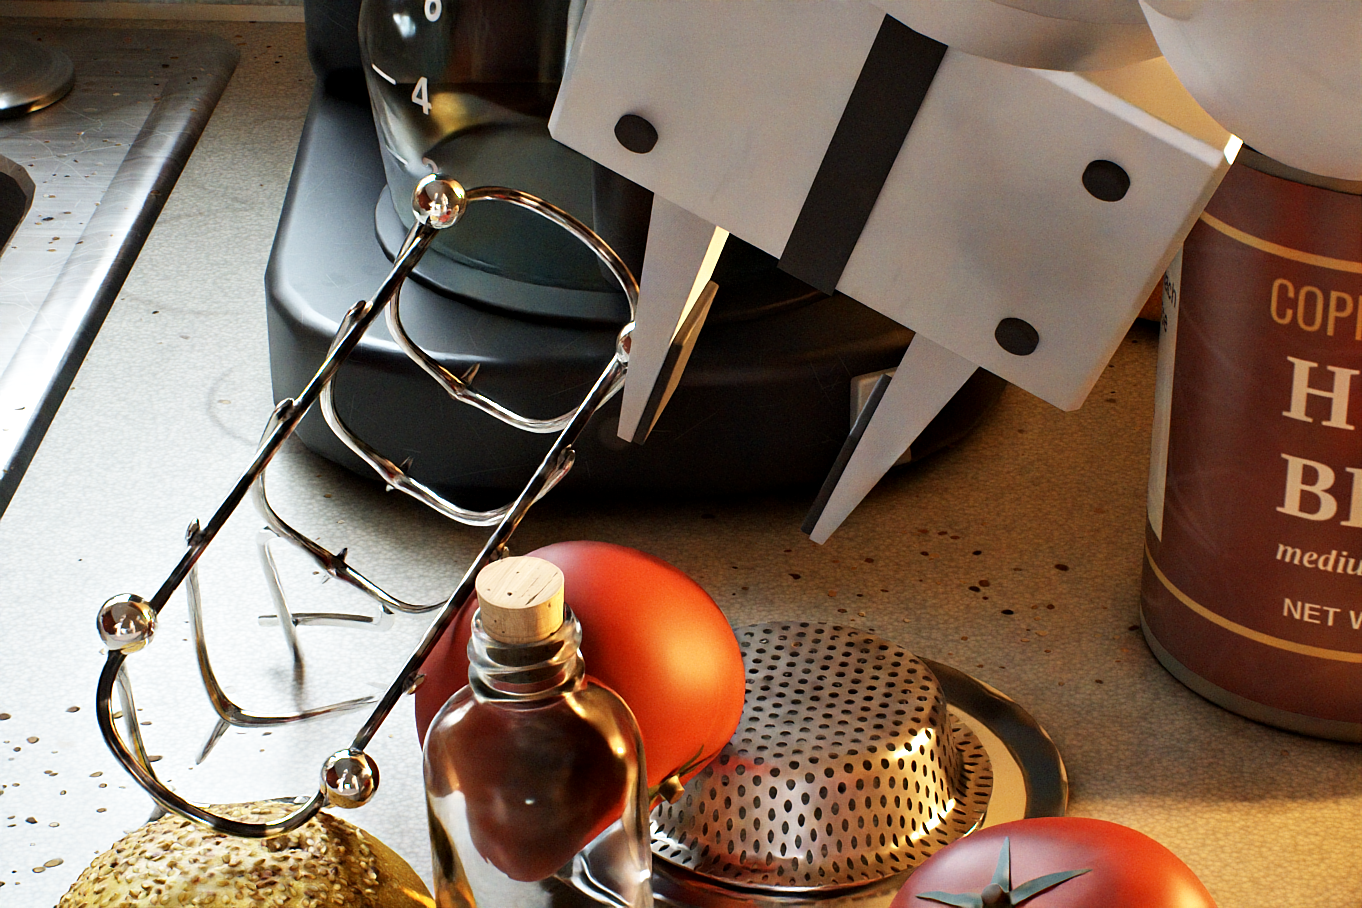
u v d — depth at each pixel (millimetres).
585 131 468
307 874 620
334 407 691
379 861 635
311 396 650
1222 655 728
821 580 786
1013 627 767
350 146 908
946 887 590
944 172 442
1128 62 420
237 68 1079
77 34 1096
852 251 463
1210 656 731
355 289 827
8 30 1099
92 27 1113
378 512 816
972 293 459
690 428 797
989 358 468
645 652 629
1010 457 840
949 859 596
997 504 819
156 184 986
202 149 1019
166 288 930
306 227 860
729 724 651
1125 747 722
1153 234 434
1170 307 720
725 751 675
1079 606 775
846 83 437
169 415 862
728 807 701
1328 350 683
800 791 670
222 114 1044
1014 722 727
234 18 1118
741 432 798
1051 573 789
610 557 642
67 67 1059
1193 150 419
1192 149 419
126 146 1015
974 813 691
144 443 848
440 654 646
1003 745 722
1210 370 706
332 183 885
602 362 793
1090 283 446
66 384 875
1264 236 682
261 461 642
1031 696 740
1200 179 422
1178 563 733
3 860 685
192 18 1119
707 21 440
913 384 515
